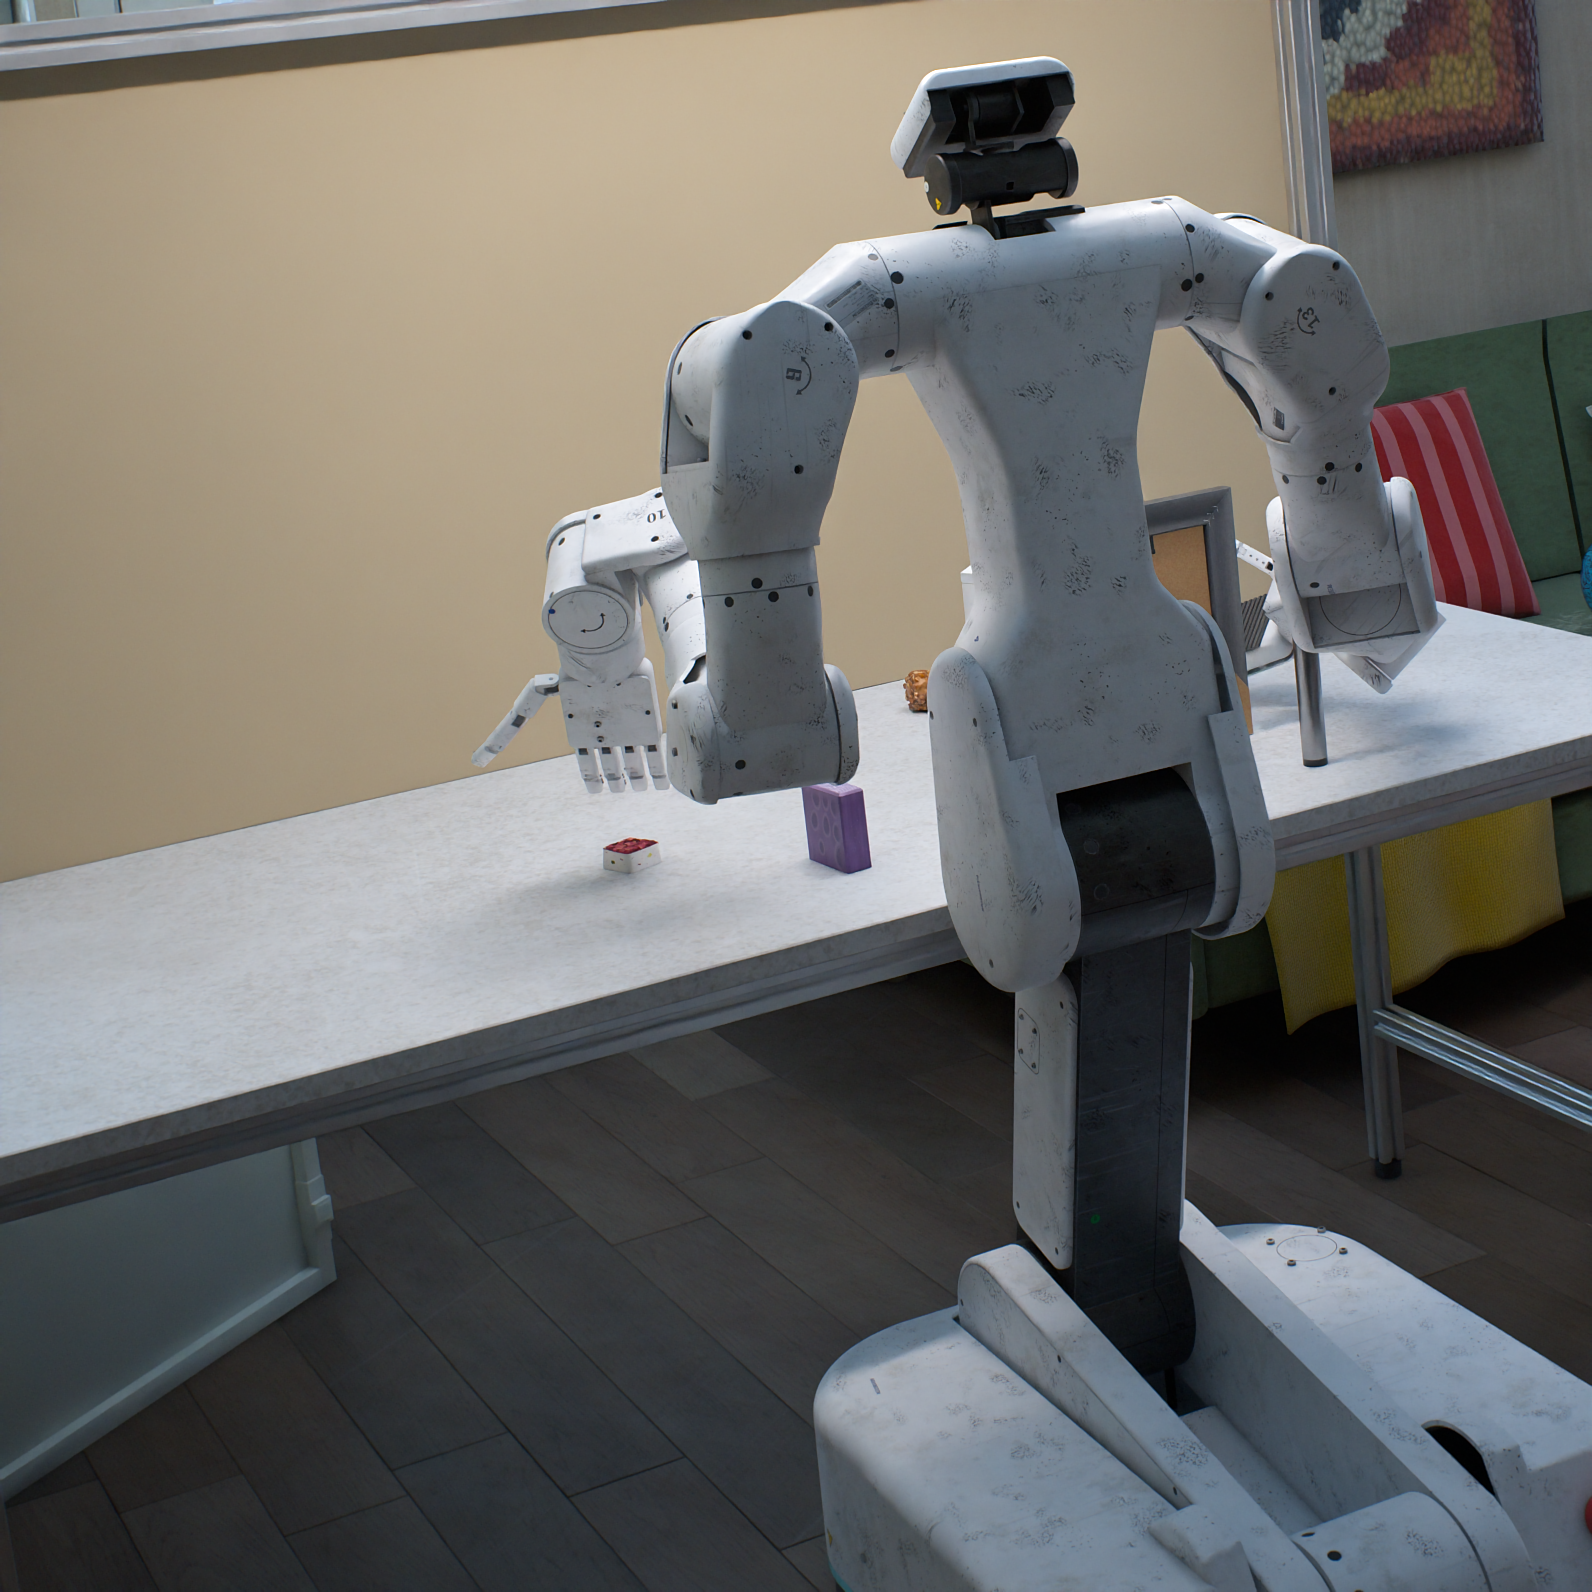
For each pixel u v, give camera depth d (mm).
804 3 3125
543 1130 4062
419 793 3011
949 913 2492
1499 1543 2133
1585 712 2866
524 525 3049
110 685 2872
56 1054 2348
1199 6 3351
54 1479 3224
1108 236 2281
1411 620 2587
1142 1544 2140
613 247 3058
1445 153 4863
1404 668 3101
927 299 2211
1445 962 3979
